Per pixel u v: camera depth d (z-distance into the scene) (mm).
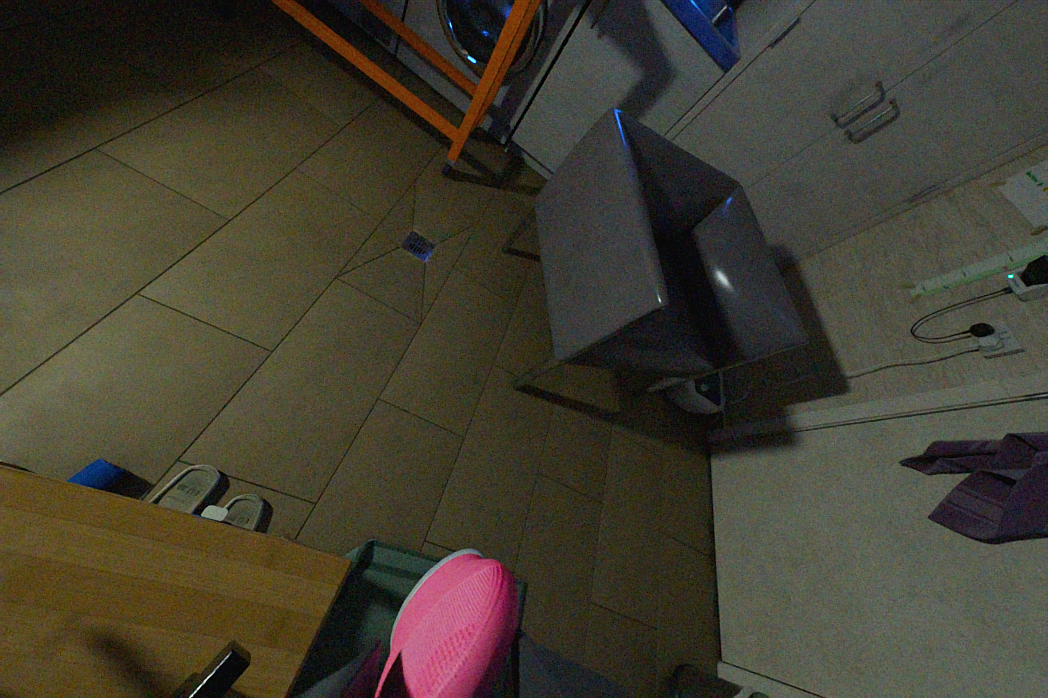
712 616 1468
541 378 1482
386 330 1223
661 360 1255
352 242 1285
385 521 1015
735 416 1823
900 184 1612
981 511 1087
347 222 1306
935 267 1478
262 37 1430
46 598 229
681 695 1222
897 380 1382
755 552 1473
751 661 1330
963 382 1246
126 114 1092
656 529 1489
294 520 921
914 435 1274
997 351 1204
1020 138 1422
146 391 881
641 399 1746
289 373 1033
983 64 1298
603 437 1532
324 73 1516
